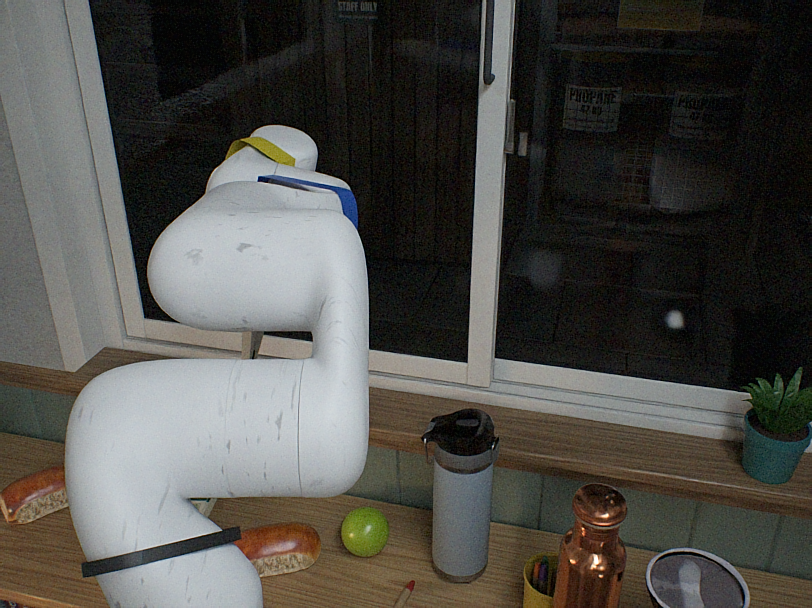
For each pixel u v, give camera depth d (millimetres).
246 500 1284
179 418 454
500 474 1210
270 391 464
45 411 1405
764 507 1115
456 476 1038
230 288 511
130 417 451
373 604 1100
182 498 477
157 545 431
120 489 432
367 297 533
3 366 1379
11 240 1253
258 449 455
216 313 520
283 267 509
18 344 1354
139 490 439
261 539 1132
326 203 698
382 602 1103
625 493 1167
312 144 843
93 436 442
